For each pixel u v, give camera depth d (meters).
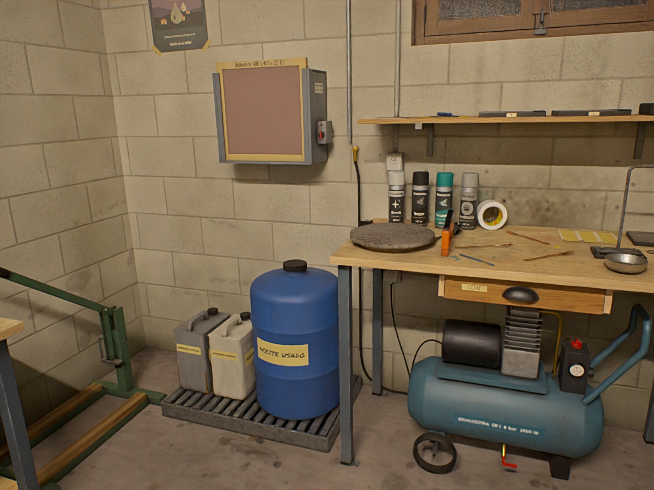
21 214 2.003
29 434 1.955
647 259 1.489
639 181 1.759
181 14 2.184
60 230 2.189
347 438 1.810
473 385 1.738
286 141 1.971
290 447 1.949
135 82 2.359
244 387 2.136
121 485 1.771
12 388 1.414
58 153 2.150
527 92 1.804
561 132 1.801
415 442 1.789
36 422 2.029
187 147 2.358
